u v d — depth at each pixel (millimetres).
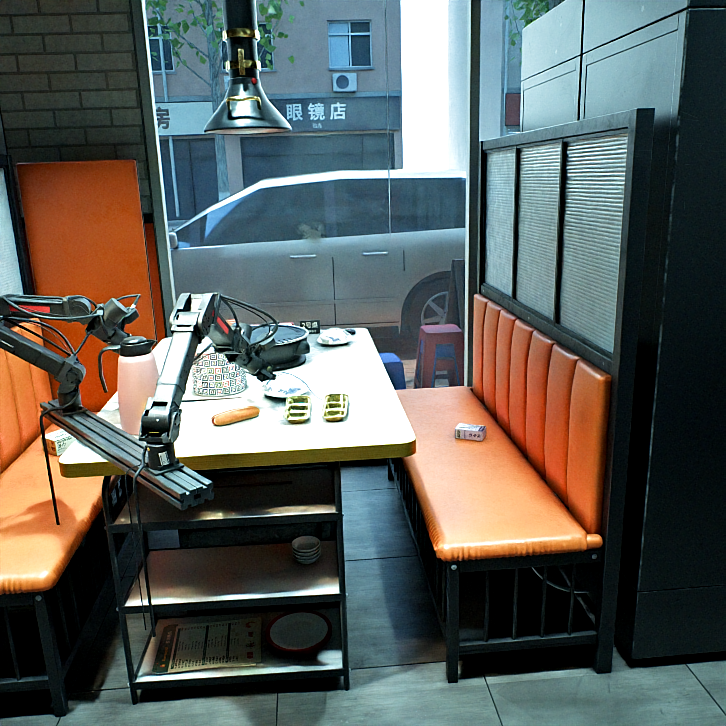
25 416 2670
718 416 1804
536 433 2293
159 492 1505
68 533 1979
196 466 1736
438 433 2616
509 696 1912
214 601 1854
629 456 1939
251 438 1831
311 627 2095
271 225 5240
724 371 1771
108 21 2863
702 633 1983
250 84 2298
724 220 1666
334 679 2000
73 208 2837
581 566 2334
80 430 1825
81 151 2987
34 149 2969
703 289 1708
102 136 2978
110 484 2333
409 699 1914
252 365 2018
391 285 5337
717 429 1813
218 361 2162
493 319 2778
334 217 5272
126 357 1845
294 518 1802
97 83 2921
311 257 5198
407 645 2135
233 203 5266
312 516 1804
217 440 1825
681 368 1759
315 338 2953
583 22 2093
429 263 5323
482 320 2954
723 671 1977
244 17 2240
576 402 1929
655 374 1764
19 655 1989
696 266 1690
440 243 5300
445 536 1892
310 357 2642
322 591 1889
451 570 1869
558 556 1886
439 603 2134
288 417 1957
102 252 2892
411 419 2784
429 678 1991
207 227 5222
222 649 2025
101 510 2357
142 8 2888
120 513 1847
